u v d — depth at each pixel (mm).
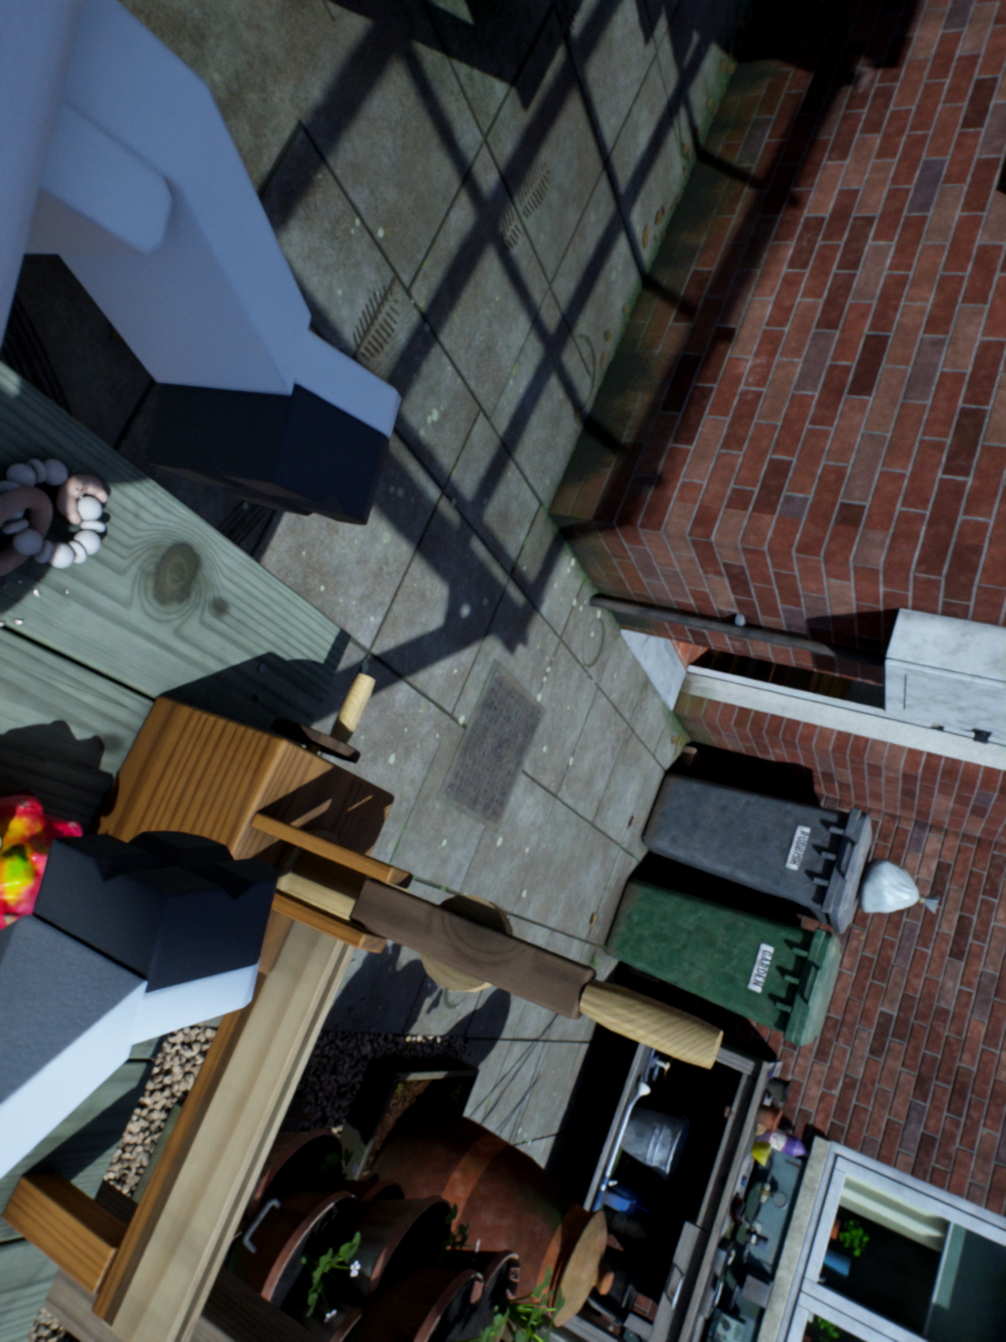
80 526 540
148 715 614
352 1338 1580
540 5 2059
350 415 86
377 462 92
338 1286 1672
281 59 1475
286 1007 590
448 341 2046
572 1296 2248
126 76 58
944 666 2294
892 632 2552
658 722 4056
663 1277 4061
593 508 2606
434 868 2556
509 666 2675
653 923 4037
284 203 1548
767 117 2968
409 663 2211
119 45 57
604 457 2663
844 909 3743
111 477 551
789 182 2822
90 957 82
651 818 4225
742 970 3808
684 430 2597
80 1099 76
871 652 2659
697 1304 3520
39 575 524
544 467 2582
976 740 2548
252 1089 576
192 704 651
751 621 2859
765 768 4568
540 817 3133
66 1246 577
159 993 81
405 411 1972
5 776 534
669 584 2826
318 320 1683
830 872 3812
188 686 643
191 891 83
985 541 2152
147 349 83
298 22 1488
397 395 92
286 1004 591
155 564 594
